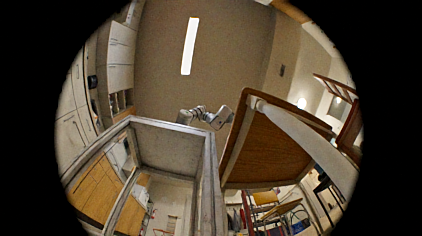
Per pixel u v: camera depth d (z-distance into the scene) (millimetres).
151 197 3105
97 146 207
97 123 892
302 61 1443
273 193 1134
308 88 1780
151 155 531
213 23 1233
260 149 628
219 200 199
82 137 531
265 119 516
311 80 1649
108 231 188
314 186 2294
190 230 345
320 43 987
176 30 1286
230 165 618
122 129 341
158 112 2210
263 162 697
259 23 1147
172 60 1629
